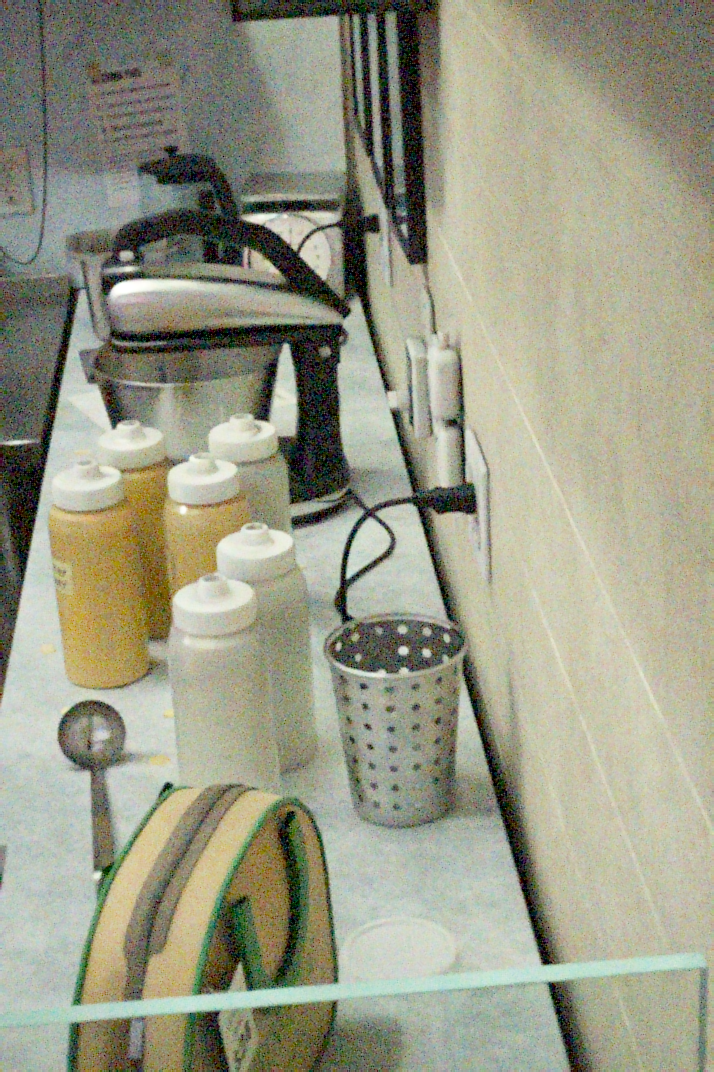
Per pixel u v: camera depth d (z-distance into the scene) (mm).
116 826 1804
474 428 1927
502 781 1908
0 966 1613
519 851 1814
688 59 926
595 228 1197
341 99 3364
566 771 1486
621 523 1186
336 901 1675
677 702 1062
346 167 3429
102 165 3376
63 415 2848
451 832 1766
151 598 2134
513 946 1602
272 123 3371
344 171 3379
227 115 3360
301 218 3253
